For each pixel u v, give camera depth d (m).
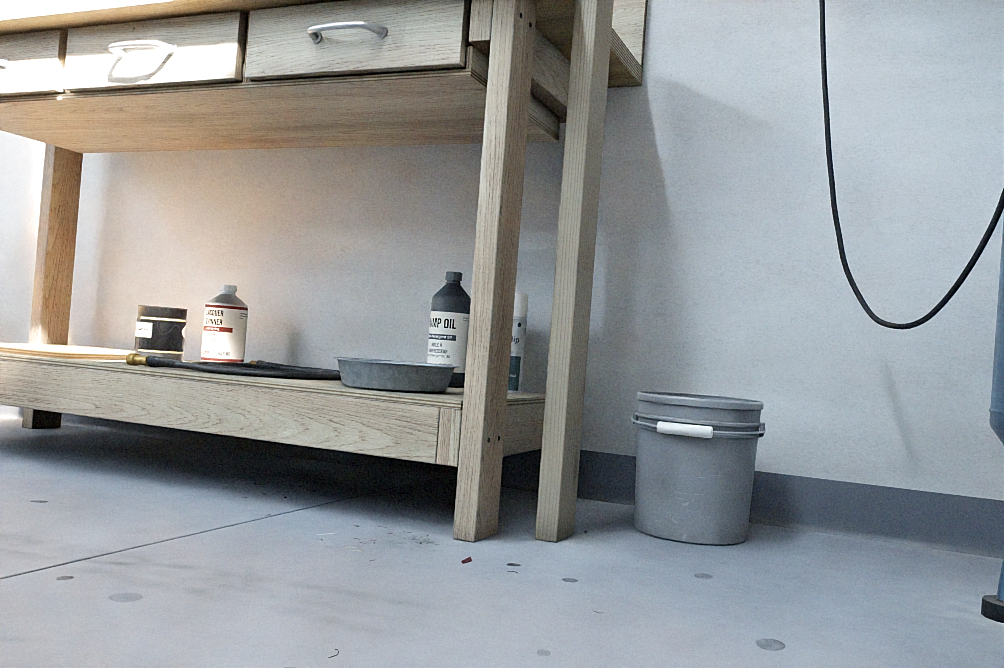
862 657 0.928
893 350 1.606
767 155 1.708
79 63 1.693
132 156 2.354
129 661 0.766
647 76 1.808
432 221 1.990
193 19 1.585
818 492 1.643
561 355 1.382
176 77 1.596
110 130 1.986
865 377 1.622
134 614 0.890
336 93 1.543
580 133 1.385
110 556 1.100
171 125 1.889
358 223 2.067
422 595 1.034
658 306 1.779
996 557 1.522
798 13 1.696
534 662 0.839
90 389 1.649
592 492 1.814
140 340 1.830
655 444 1.479
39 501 1.391
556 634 0.928
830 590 1.205
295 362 2.121
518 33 1.358
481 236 1.345
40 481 1.558
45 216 2.262
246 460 1.995
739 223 1.723
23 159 2.518
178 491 1.563
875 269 1.623
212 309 2.001
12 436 2.094
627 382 1.798
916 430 1.586
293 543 1.241
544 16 1.475
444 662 0.821
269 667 0.776
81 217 2.419
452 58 1.375
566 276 1.384
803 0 1.693
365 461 2.029
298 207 2.136
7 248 2.528
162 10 1.583
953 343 1.568
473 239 1.948
